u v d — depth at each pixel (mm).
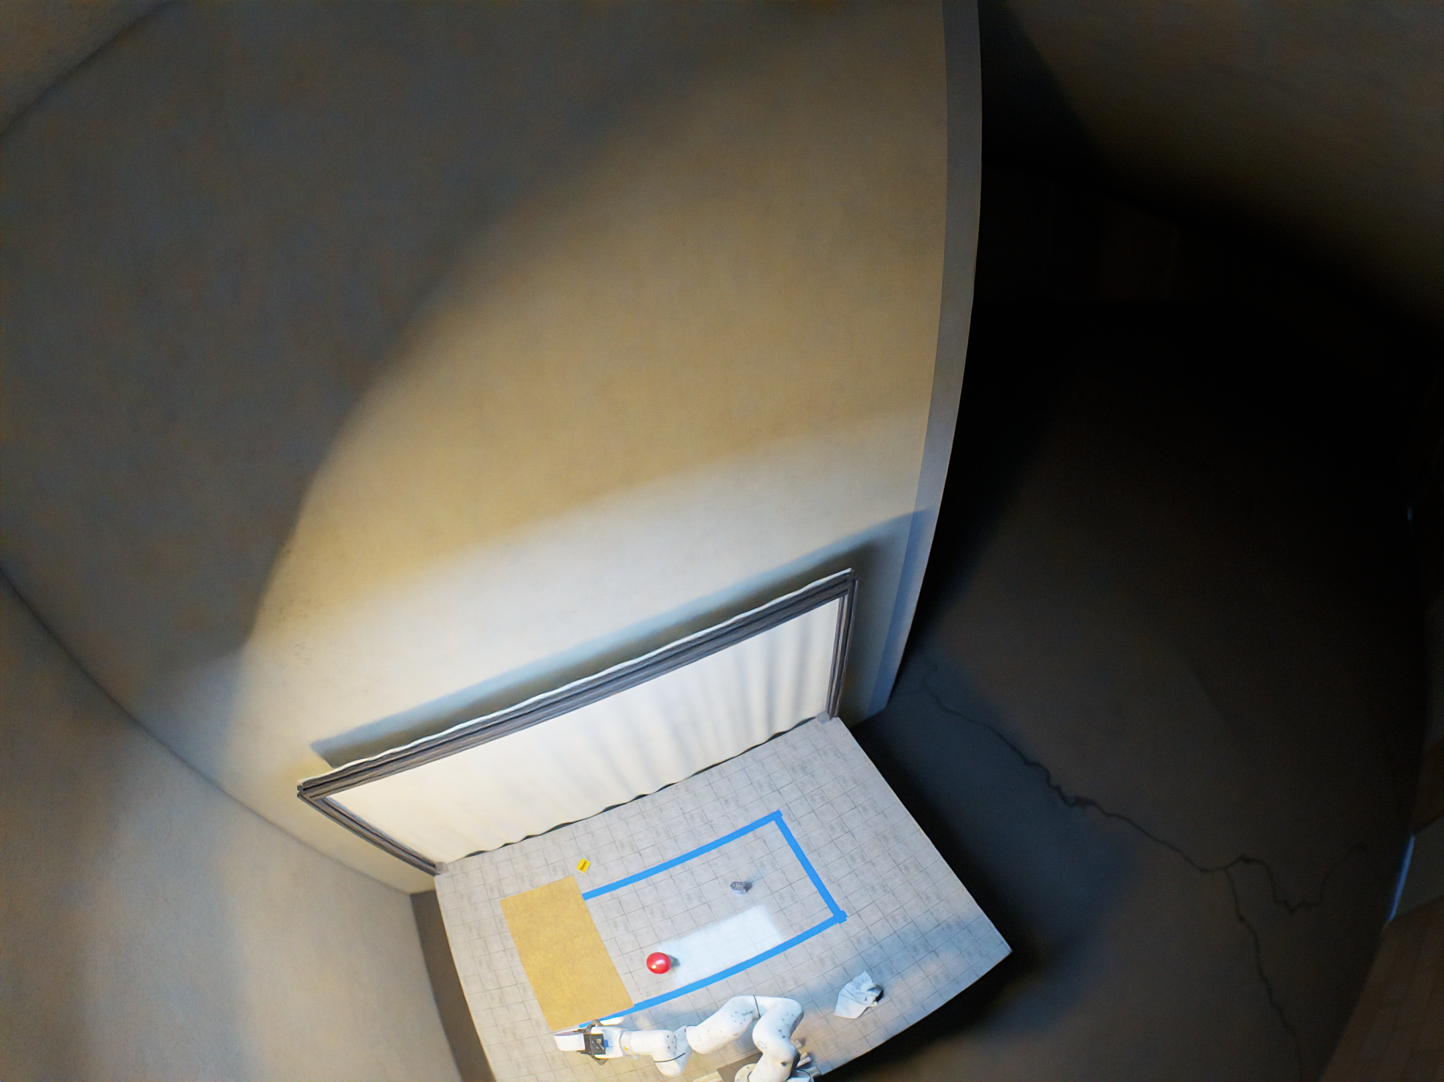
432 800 1226
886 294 1133
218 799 949
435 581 1054
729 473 1266
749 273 965
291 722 1034
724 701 1556
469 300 754
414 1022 1218
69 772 350
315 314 609
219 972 520
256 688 919
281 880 1062
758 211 882
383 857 1609
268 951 775
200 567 690
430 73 451
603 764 1482
